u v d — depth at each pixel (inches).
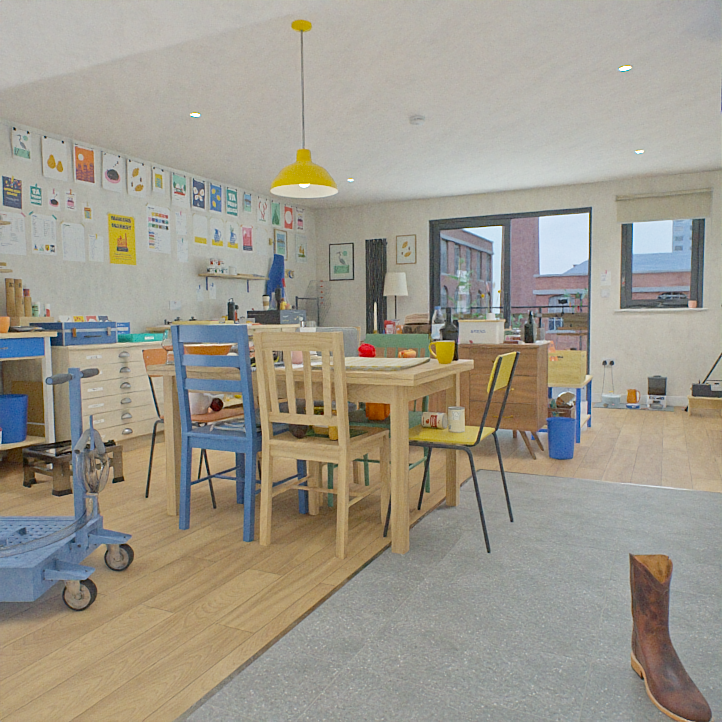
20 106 164.76
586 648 72.48
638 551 101.81
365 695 63.96
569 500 130.04
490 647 72.92
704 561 97.43
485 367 168.66
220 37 125.43
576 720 59.67
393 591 88.01
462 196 293.68
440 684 65.72
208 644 74.27
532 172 247.82
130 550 96.32
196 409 135.40
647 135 197.90
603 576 92.28
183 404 113.70
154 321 227.54
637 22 120.89
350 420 124.72
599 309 270.83
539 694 63.81
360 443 104.62
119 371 177.89
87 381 168.15
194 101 162.37
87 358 167.96
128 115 173.00
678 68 143.87
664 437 194.71
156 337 192.65
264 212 286.86
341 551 100.00
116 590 89.29
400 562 98.32
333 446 100.87
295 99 161.68
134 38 98.33
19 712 61.79
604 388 272.14
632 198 260.85
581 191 270.75
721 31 125.15
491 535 109.91
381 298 311.86
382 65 140.33
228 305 241.54
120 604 84.90
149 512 125.01
